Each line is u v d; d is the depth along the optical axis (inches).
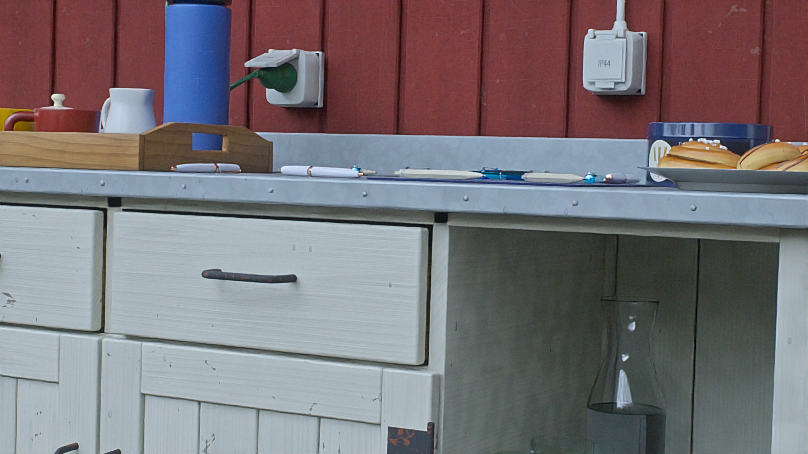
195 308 65.11
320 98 84.80
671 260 73.75
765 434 71.61
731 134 66.41
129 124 77.65
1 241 70.69
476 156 79.29
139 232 66.56
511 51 79.29
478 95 80.41
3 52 97.29
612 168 75.52
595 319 74.66
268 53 83.52
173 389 65.70
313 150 84.36
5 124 72.81
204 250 64.81
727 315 72.41
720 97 73.77
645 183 69.64
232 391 64.12
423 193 58.78
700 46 74.22
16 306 70.30
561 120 77.95
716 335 72.70
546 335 69.17
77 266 68.39
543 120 78.45
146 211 69.59
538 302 68.16
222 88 76.78
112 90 78.15
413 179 60.01
